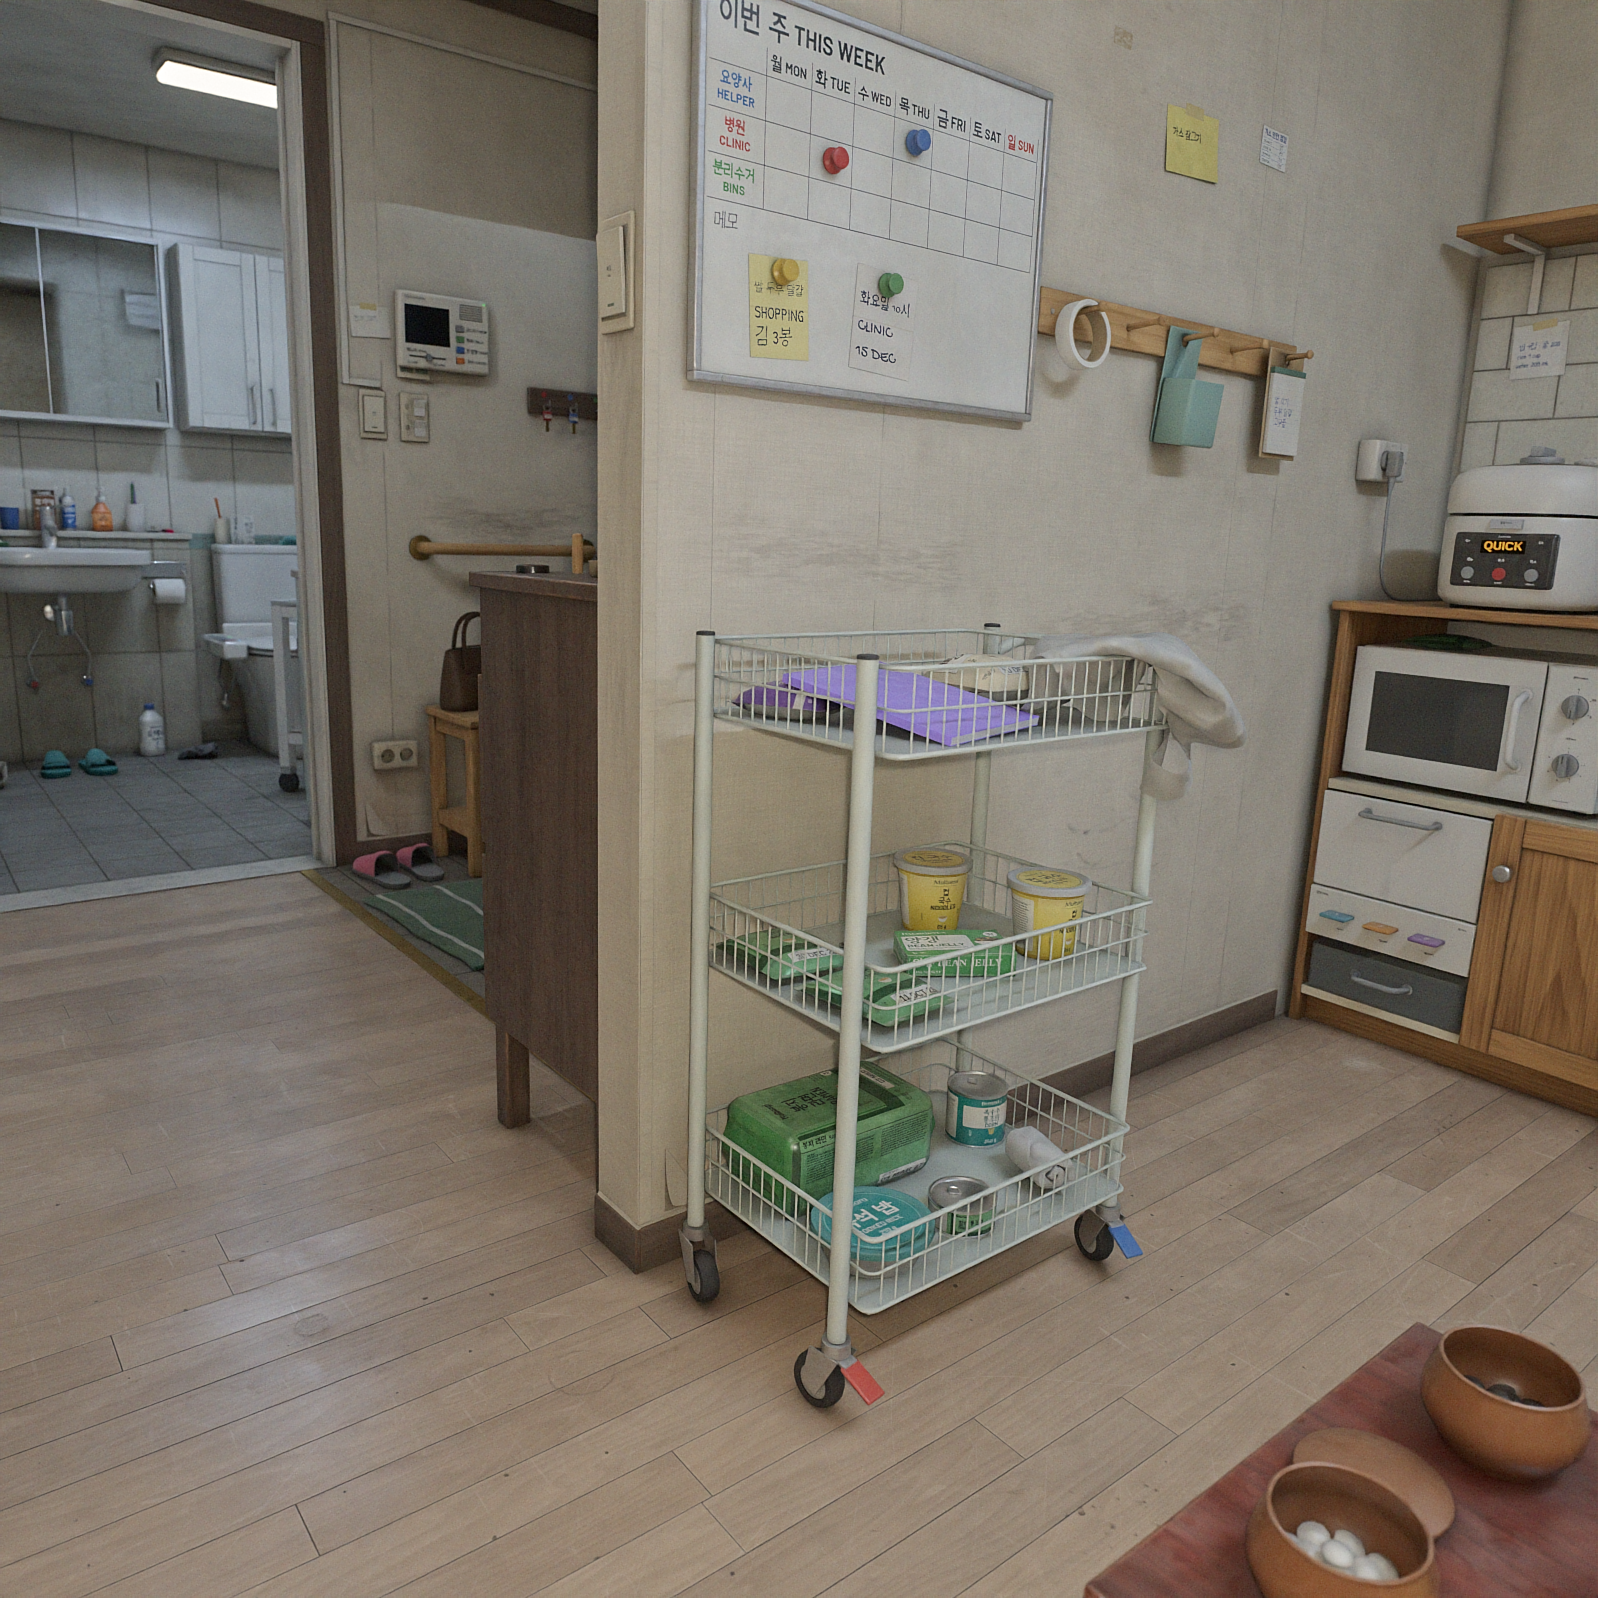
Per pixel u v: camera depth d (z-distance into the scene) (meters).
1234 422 1.985
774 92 1.324
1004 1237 1.397
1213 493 1.986
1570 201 2.262
